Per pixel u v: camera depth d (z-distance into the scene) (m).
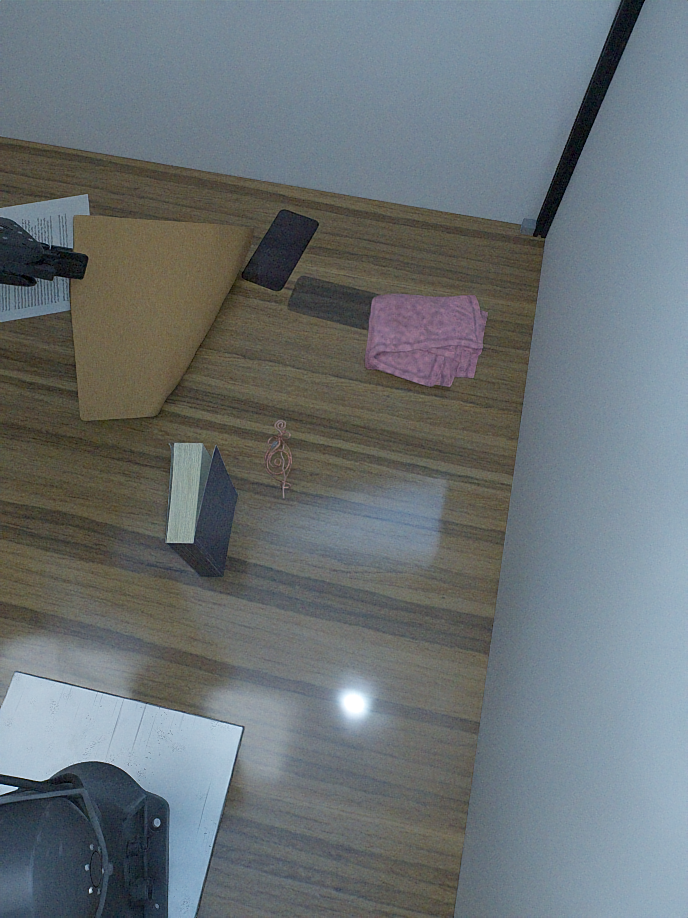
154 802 0.731
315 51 0.845
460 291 0.996
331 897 0.713
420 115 0.898
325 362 0.953
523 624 0.661
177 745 0.761
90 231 0.826
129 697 0.789
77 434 0.915
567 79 0.805
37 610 0.827
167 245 0.893
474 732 0.772
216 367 0.952
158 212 1.055
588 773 0.413
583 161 0.846
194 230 0.906
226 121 0.981
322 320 0.979
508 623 0.731
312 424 0.918
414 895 0.713
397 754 0.764
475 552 0.850
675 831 0.298
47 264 0.771
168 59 0.904
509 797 0.583
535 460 0.765
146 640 0.813
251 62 0.880
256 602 0.829
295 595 0.832
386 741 0.769
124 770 0.752
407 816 0.741
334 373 0.947
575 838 0.413
